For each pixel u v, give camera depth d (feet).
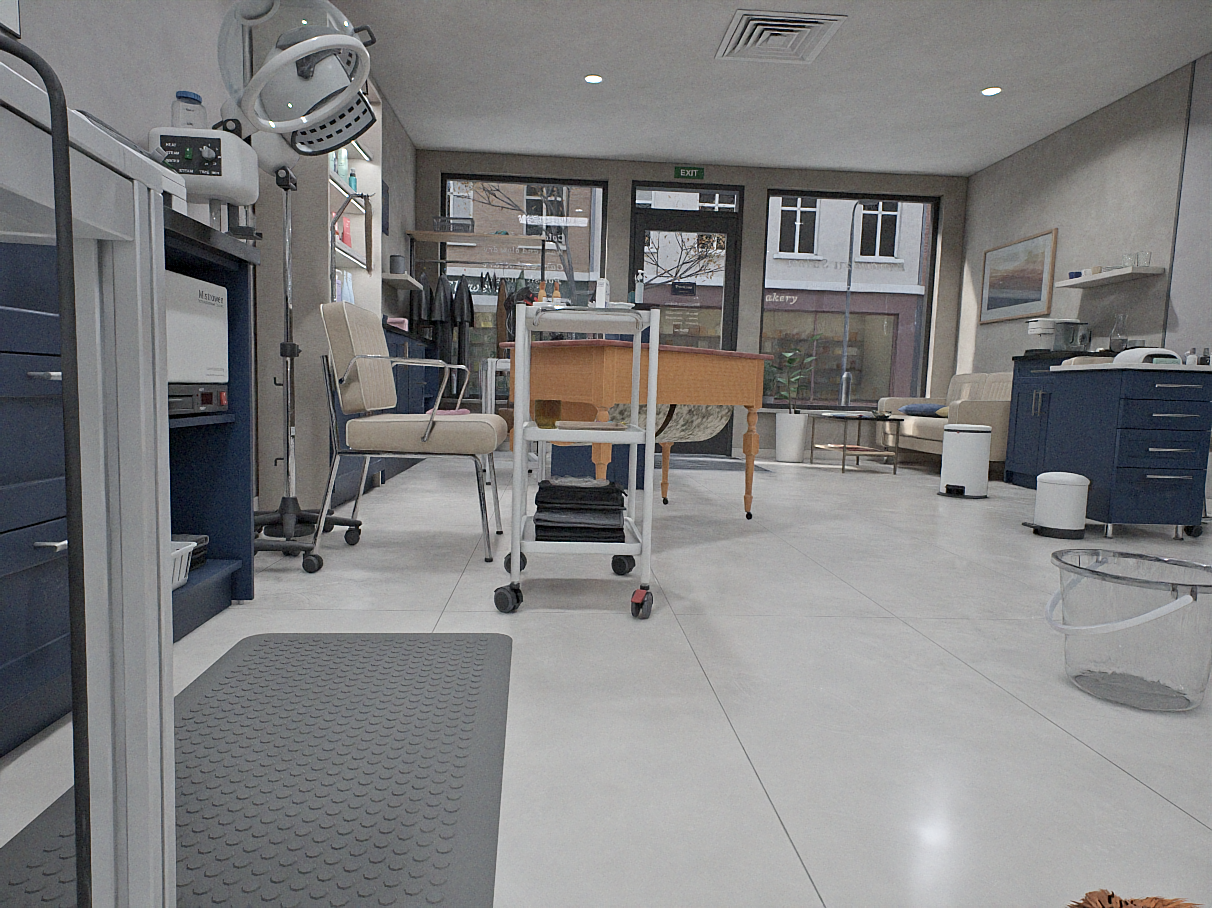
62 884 2.822
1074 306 17.620
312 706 4.391
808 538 10.152
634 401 7.614
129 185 1.519
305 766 3.712
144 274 1.575
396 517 10.723
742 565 8.430
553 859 3.081
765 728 4.345
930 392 22.920
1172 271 14.870
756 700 4.736
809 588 7.524
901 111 17.433
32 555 3.701
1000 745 4.240
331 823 3.234
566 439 6.280
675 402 10.039
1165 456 10.705
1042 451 16.317
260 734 4.030
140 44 7.474
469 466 17.706
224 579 6.222
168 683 1.735
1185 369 10.501
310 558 7.473
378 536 9.368
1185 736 4.451
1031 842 3.322
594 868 3.032
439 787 3.544
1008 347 20.126
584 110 17.960
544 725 4.289
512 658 5.324
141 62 7.496
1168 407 10.617
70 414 1.102
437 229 20.084
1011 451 17.415
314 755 3.822
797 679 5.108
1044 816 3.534
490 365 14.224
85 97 6.641
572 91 16.841
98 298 1.549
